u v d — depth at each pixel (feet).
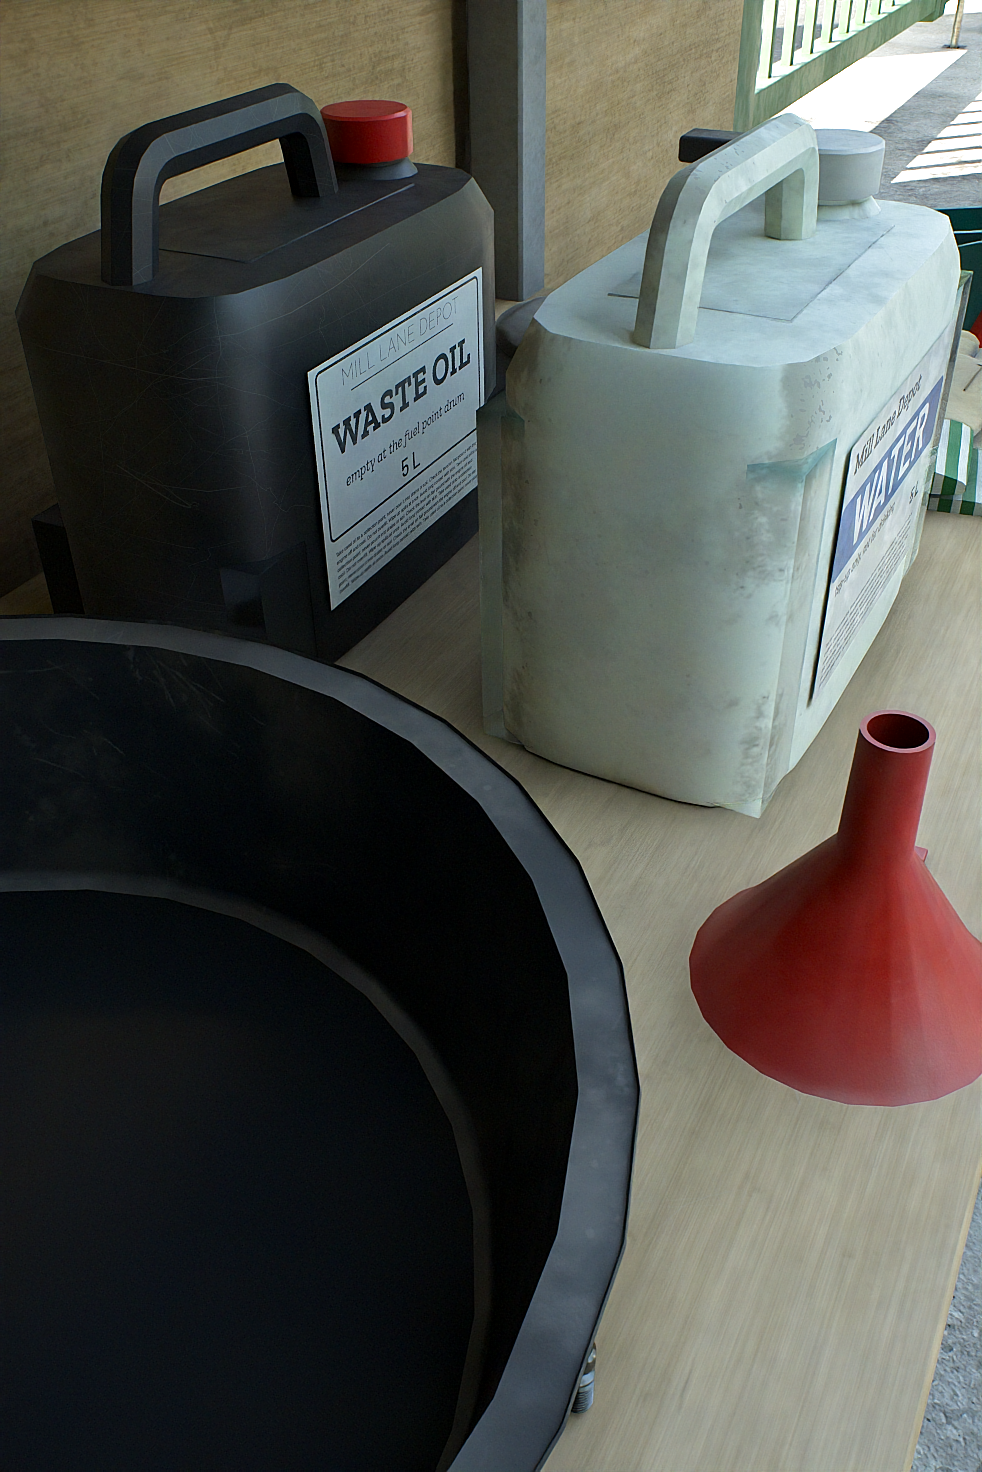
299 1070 1.363
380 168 2.084
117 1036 1.404
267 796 1.475
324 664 1.421
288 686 1.403
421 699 1.957
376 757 1.351
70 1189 1.252
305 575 1.902
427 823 1.309
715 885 1.620
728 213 1.492
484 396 2.263
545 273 3.938
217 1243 1.203
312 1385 1.096
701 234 1.430
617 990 1.034
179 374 1.663
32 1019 1.425
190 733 1.488
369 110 2.071
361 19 2.797
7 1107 1.331
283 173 2.124
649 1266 1.209
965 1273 1.768
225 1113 1.321
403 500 2.085
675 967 1.510
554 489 1.576
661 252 1.434
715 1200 1.264
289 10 2.580
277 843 1.492
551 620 1.685
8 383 2.185
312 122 1.921
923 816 1.719
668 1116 1.343
